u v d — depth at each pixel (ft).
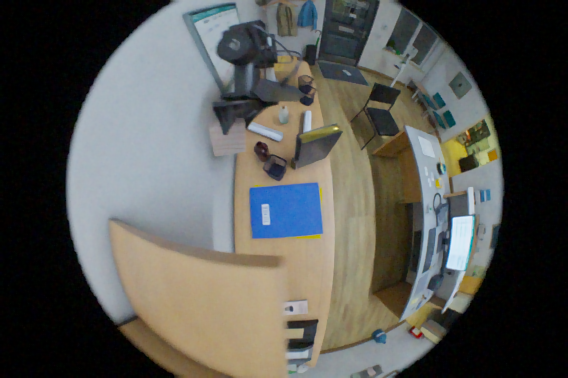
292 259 1.749
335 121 5.406
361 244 4.432
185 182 0.936
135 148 0.406
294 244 1.789
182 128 0.831
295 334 1.407
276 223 1.813
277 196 1.879
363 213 4.650
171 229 0.722
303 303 1.561
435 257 1.899
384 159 5.018
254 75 0.626
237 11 0.694
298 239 1.800
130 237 0.193
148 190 0.539
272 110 2.200
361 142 5.187
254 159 2.032
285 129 2.112
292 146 2.050
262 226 1.811
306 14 2.523
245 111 0.972
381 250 4.316
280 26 3.642
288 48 5.543
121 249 0.184
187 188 0.962
